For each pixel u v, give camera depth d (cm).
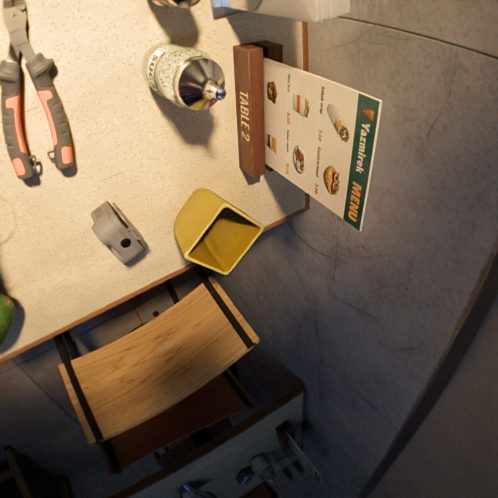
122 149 44.5
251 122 48.4
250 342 75.0
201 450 105.8
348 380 90.5
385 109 46.2
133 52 38.9
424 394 64.2
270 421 117.5
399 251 55.6
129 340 79.4
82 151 41.7
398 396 72.6
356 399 91.0
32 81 33.1
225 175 55.5
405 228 52.4
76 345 150.9
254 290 124.2
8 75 31.0
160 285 162.4
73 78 36.8
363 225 60.7
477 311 45.1
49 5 31.4
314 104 40.1
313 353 103.0
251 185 59.3
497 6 27.9
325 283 80.2
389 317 64.7
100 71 38.1
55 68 35.2
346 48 46.9
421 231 49.9
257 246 105.1
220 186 56.0
